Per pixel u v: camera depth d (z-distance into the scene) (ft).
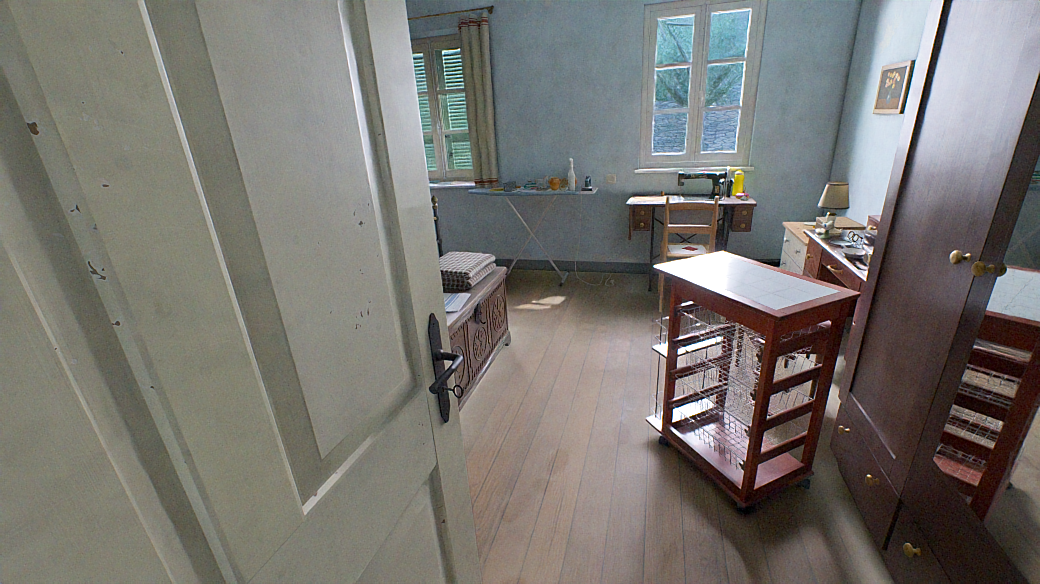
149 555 1.312
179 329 1.350
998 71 3.279
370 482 2.315
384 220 2.334
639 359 9.172
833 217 8.203
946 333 3.689
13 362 1.008
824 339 5.114
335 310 2.004
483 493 6.099
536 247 14.694
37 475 1.060
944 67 3.918
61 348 1.093
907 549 3.908
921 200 4.176
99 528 1.188
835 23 10.489
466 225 15.105
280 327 1.725
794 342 4.900
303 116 1.762
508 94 13.160
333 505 2.055
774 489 5.585
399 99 2.347
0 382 0.990
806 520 5.394
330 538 2.049
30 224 1.031
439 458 3.038
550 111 13.009
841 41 10.581
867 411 4.996
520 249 14.878
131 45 1.183
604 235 13.915
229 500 1.545
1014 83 3.089
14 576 1.029
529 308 11.982
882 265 4.828
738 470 5.916
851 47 10.570
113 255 1.176
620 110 12.481
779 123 11.544
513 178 14.053
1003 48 3.238
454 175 15.504
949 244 3.747
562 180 13.049
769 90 11.342
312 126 1.809
